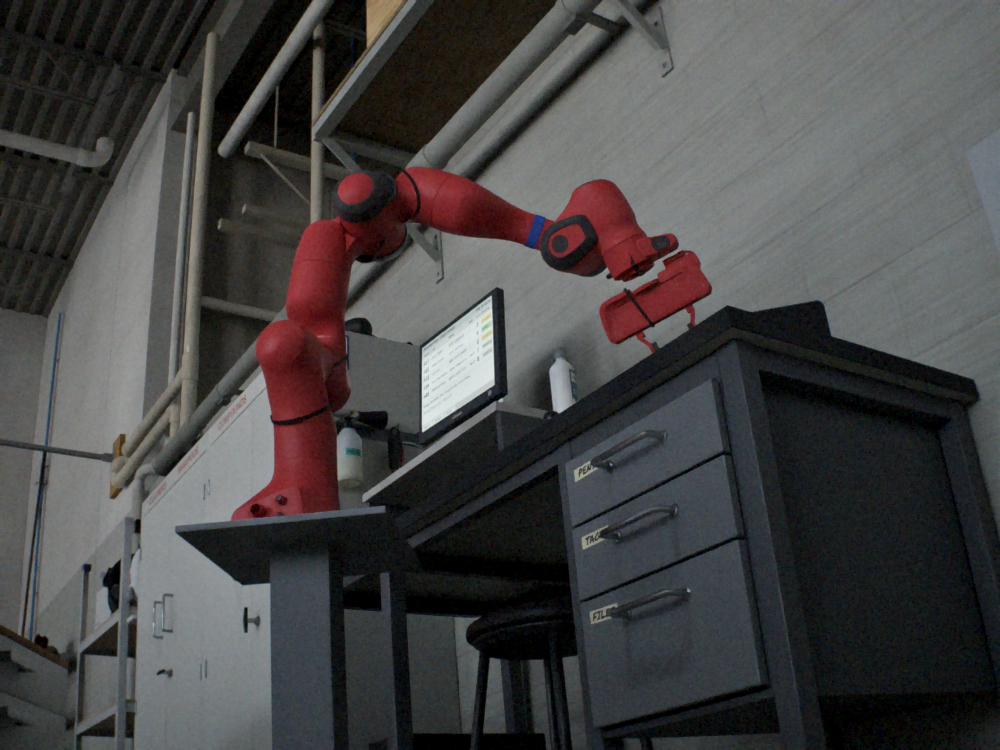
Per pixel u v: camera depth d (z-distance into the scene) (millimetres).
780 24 2416
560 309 2977
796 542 1485
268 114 8667
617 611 1544
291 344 1829
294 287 1964
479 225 2000
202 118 6476
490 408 2337
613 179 2873
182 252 7109
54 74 7965
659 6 2820
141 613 4375
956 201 1931
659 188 2698
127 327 7636
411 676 3002
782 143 2351
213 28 7633
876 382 1696
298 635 1689
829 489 1575
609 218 1874
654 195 2711
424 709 2981
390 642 2218
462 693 3051
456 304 3483
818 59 2295
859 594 1518
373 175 1971
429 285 3668
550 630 1948
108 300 8445
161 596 4158
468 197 1974
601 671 1608
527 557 2460
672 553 1526
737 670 1378
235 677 3319
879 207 2087
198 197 6218
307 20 6724
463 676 3062
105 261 8873
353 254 2032
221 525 1652
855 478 1622
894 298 2021
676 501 1539
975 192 1897
